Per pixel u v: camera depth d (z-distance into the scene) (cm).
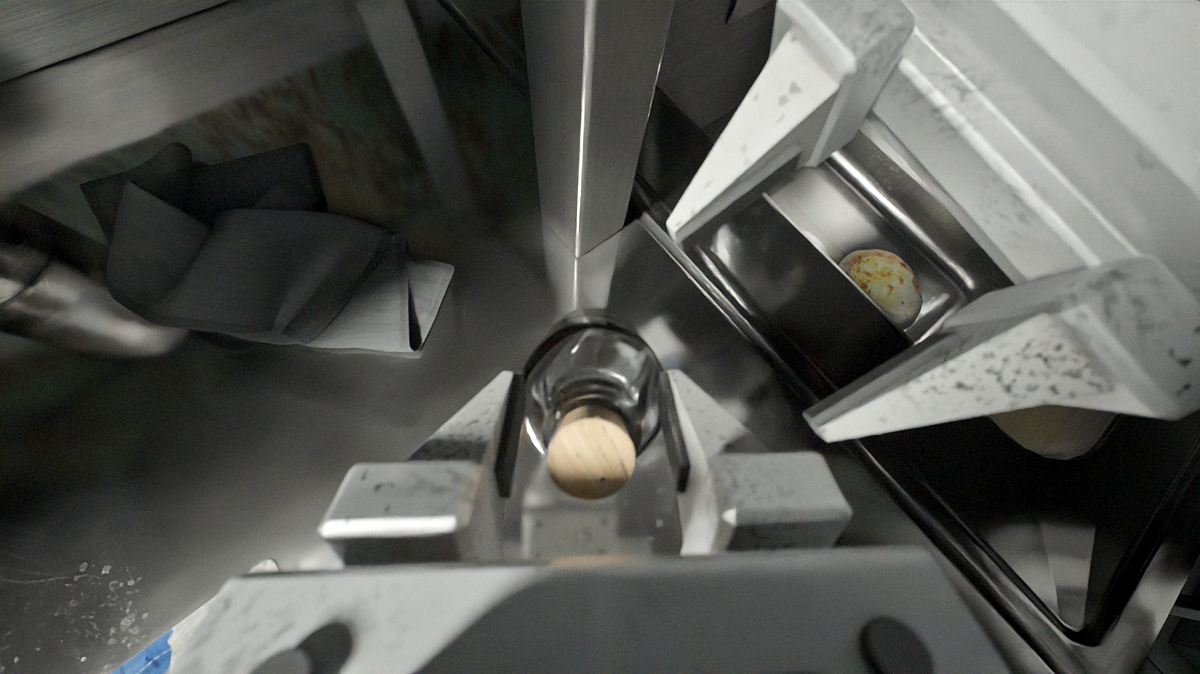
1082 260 6.2
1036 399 5.9
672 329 25.8
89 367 21.5
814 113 6.9
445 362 23.6
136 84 26.7
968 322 7.6
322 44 29.3
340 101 28.0
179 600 19.0
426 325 24.0
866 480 24.3
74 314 22.2
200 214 24.3
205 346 22.4
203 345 22.4
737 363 25.6
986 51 6.0
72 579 18.8
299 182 25.7
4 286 21.5
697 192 7.7
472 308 24.7
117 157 25.1
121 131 25.6
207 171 25.3
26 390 20.9
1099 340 5.3
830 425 7.1
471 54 30.5
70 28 25.7
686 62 43.8
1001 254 8.3
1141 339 5.1
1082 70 5.2
